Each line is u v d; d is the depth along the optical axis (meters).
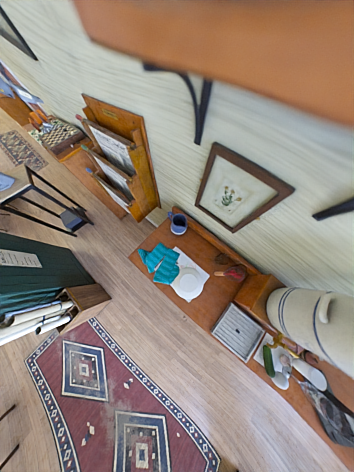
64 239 1.606
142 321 1.292
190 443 0.921
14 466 0.904
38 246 1.077
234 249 0.644
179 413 0.989
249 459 0.909
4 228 1.652
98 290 1.284
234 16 0.053
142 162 0.518
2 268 0.644
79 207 1.621
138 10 0.071
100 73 0.317
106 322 1.275
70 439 0.924
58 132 0.743
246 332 0.545
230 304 0.581
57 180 2.003
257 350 0.518
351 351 0.191
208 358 1.173
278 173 0.235
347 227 0.206
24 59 0.578
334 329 0.213
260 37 0.051
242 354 0.511
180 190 0.571
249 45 0.053
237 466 0.896
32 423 0.958
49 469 0.891
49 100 0.769
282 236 0.352
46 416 0.968
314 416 0.435
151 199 0.792
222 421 0.974
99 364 1.120
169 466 0.883
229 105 0.200
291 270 0.431
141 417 0.973
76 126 0.815
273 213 0.318
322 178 0.185
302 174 0.204
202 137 0.292
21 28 0.426
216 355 1.183
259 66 0.055
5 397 1.012
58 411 0.974
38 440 0.931
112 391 1.038
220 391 1.060
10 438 0.941
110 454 0.898
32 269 0.824
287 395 0.453
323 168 0.175
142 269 0.648
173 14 0.063
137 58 0.090
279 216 0.311
